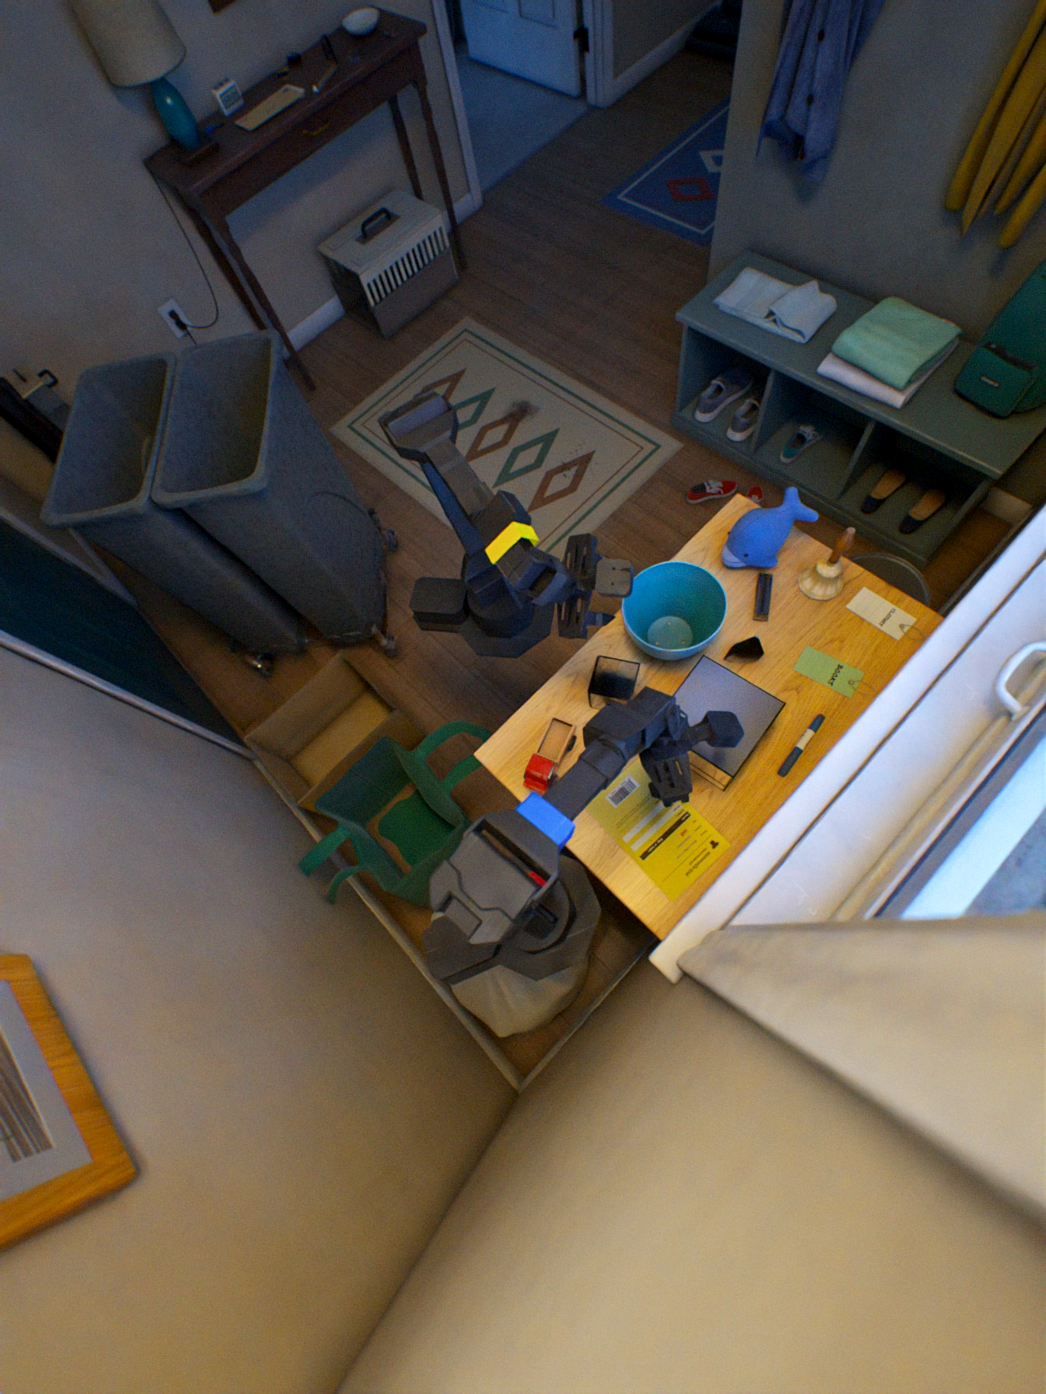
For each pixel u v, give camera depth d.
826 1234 0.137
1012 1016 0.120
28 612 1.401
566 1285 0.248
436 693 1.990
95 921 0.749
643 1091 0.393
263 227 2.356
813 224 1.702
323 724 1.977
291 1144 0.715
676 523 2.092
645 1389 0.150
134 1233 0.493
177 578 1.556
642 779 1.023
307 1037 0.922
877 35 1.327
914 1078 0.123
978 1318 0.093
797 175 1.642
